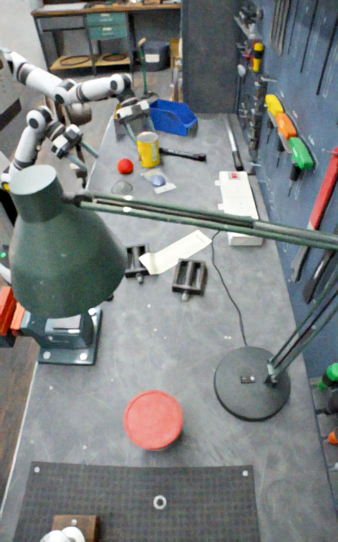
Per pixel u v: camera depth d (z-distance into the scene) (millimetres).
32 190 238
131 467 530
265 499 494
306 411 591
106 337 706
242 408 582
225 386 610
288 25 649
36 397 614
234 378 617
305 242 296
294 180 646
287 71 682
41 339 640
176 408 535
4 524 471
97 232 296
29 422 581
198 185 1057
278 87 759
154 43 4273
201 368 658
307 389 620
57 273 272
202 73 1285
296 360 662
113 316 741
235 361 643
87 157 2744
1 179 1061
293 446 549
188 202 1000
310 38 541
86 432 572
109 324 727
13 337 664
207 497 497
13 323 582
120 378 645
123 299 771
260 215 959
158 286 795
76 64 4102
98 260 293
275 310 745
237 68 1265
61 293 282
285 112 722
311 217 580
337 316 500
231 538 456
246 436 566
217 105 1401
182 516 478
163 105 1327
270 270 822
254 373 621
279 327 715
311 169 593
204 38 1171
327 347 535
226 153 1189
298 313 688
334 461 439
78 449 551
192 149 1209
